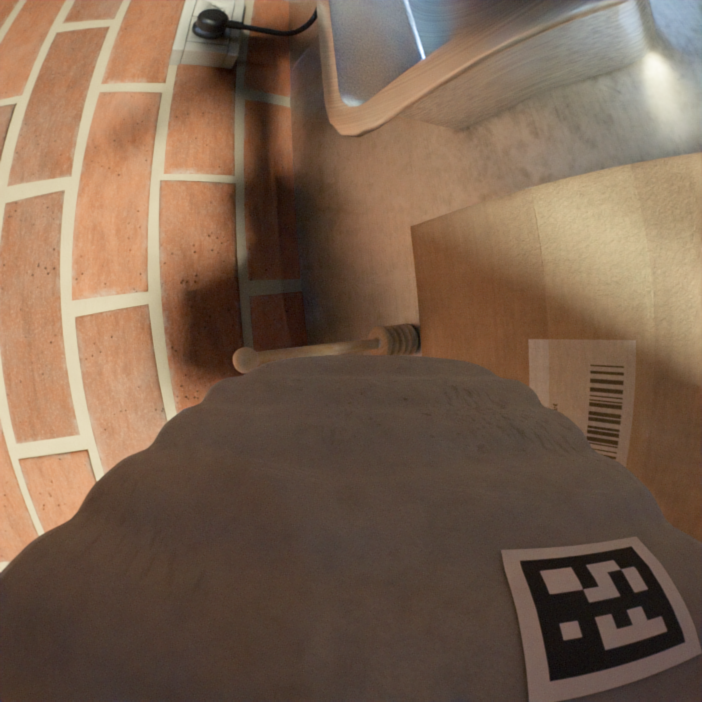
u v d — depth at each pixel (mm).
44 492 188
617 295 101
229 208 279
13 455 175
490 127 134
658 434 90
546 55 75
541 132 113
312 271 305
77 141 189
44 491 188
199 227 265
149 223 242
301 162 298
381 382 90
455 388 85
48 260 192
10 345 176
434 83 86
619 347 103
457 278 167
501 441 58
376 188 214
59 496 197
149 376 249
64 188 192
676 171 68
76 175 196
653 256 85
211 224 271
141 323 244
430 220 175
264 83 284
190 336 267
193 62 232
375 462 54
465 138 148
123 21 175
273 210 306
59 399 204
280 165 306
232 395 83
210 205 268
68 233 200
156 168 238
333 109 134
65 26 136
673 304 82
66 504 200
